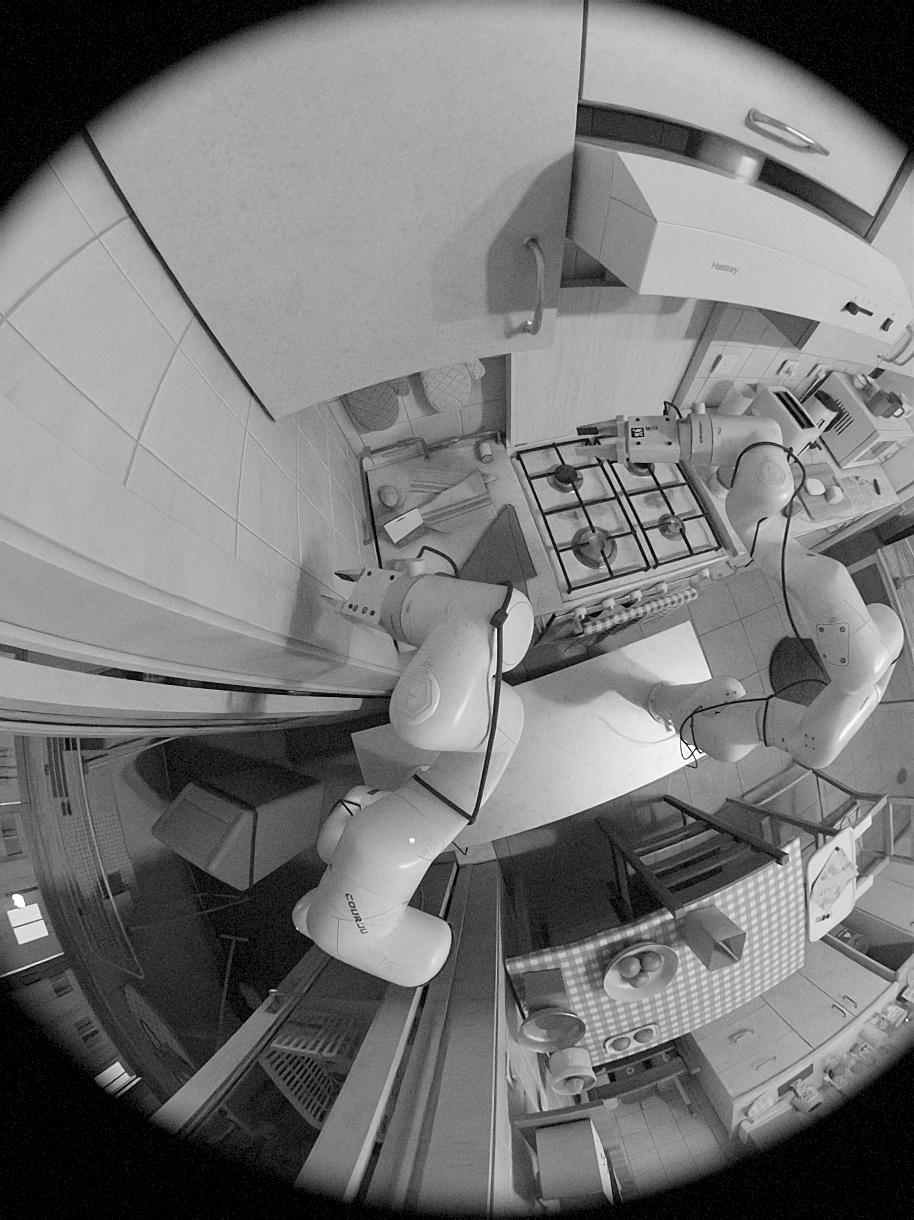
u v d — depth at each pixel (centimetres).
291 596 41.4
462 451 105.6
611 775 85.1
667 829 146.3
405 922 24.3
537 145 16.8
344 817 52.6
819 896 68.0
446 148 16.4
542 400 89.3
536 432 101.3
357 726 169.3
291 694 68.4
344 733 168.4
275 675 50.9
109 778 96.1
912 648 95.9
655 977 66.0
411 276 30.0
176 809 89.1
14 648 79.6
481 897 114.1
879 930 67.7
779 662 158.9
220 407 31.1
